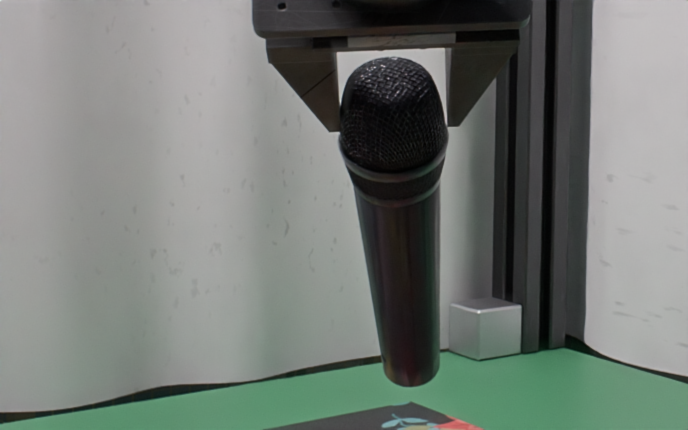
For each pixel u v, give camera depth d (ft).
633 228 3.706
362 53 3.659
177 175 3.404
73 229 3.224
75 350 3.246
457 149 3.815
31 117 3.159
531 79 3.743
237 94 3.426
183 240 3.422
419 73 2.208
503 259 3.839
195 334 3.450
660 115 3.638
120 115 3.302
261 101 3.469
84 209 3.241
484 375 3.585
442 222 3.802
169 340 3.432
